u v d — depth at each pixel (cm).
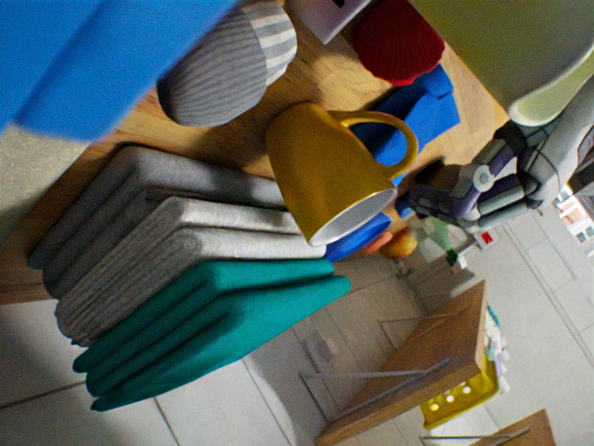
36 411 35.2
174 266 27.5
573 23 12.8
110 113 5.8
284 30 21.9
